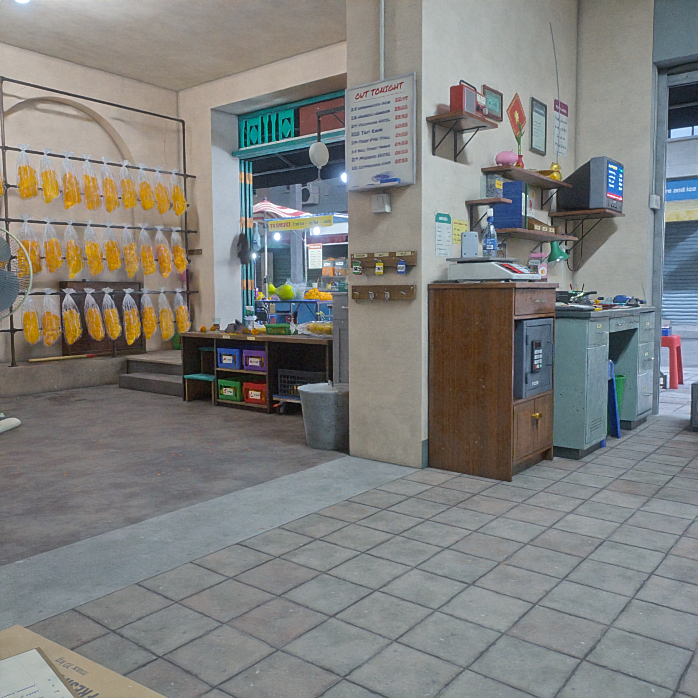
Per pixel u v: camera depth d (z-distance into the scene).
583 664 1.547
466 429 3.135
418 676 1.504
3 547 2.284
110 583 1.996
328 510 2.646
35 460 3.469
